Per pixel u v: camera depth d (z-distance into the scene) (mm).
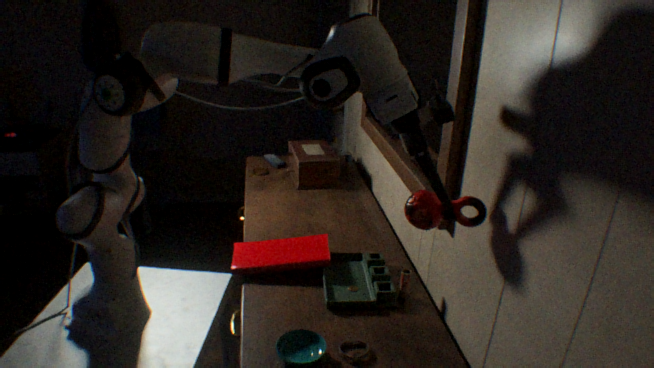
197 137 3259
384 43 750
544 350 678
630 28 492
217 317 1258
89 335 1119
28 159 2728
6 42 2817
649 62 468
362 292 1140
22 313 2195
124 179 1038
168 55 824
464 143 952
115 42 2888
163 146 3250
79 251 2759
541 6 663
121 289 1104
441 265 1091
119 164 983
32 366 1006
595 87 559
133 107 844
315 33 3086
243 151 3348
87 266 1400
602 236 554
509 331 782
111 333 1118
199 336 1142
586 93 576
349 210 1568
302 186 1713
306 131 3352
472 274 927
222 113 3216
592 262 573
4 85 2921
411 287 1171
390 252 1326
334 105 801
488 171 853
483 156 871
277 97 3225
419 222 875
